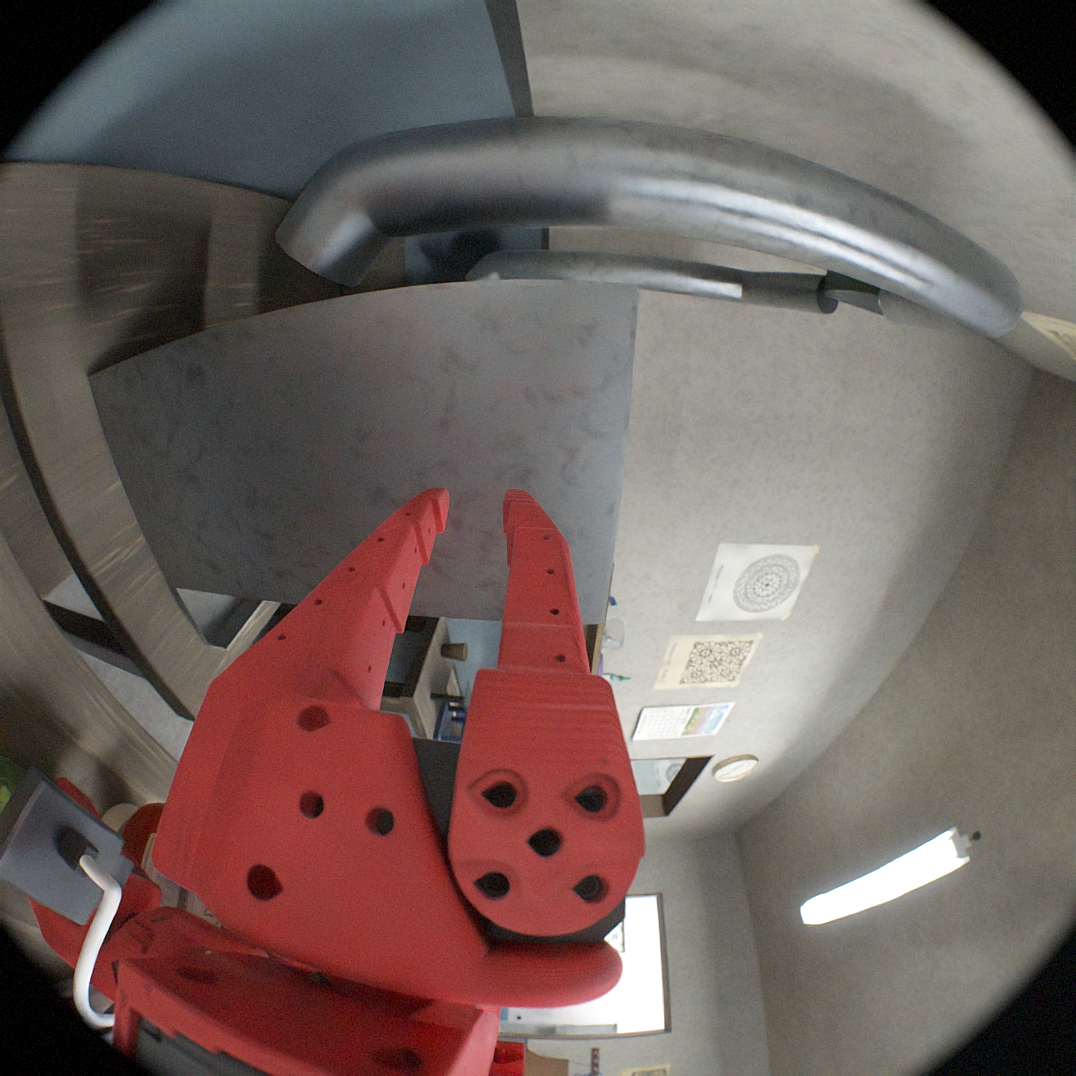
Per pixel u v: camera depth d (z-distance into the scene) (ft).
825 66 0.322
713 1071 3.535
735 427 3.254
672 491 3.638
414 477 0.685
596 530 0.727
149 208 0.550
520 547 0.271
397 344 0.559
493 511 0.716
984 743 2.870
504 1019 7.496
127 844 0.394
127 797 0.506
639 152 0.470
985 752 2.806
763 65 0.398
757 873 7.732
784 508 3.653
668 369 3.034
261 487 0.706
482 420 0.625
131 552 0.764
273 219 1.096
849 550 3.878
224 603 1.131
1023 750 2.200
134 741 0.576
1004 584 3.024
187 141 0.484
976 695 3.231
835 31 0.212
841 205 0.458
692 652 4.821
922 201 0.699
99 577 0.650
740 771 6.775
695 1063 3.852
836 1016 2.817
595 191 0.533
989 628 3.210
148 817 0.459
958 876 2.384
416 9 0.301
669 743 6.134
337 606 0.222
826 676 5.150
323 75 0.448
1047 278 0.591
